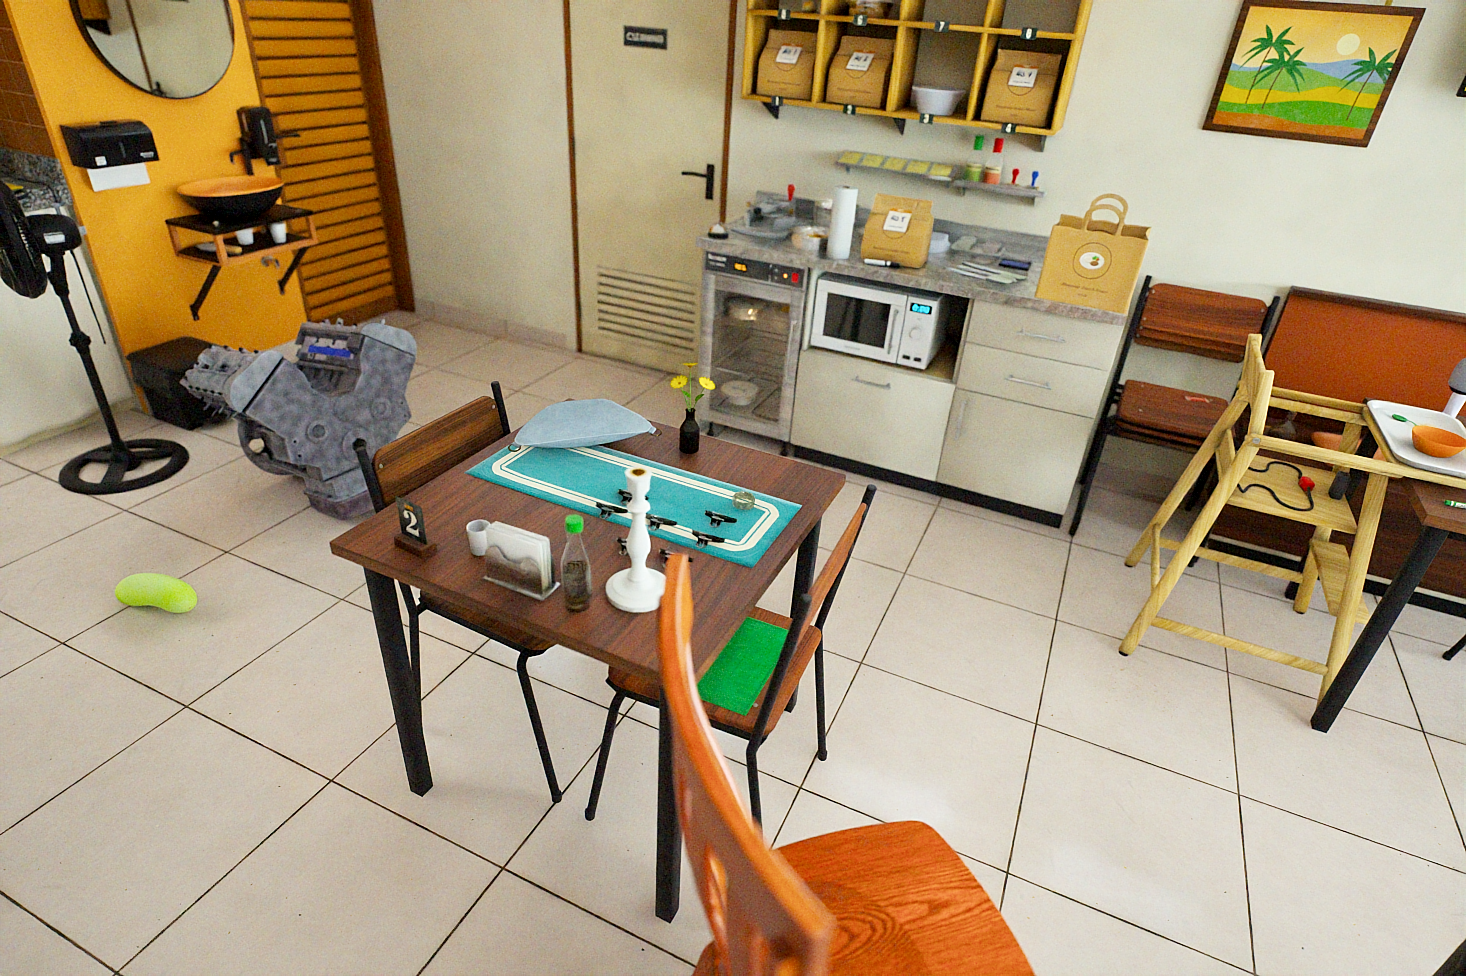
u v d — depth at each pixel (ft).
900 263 9.956
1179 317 10.000
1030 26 9.726
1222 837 6.708
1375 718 8.006
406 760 6.387
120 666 7.552
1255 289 9.960
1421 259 9.169
